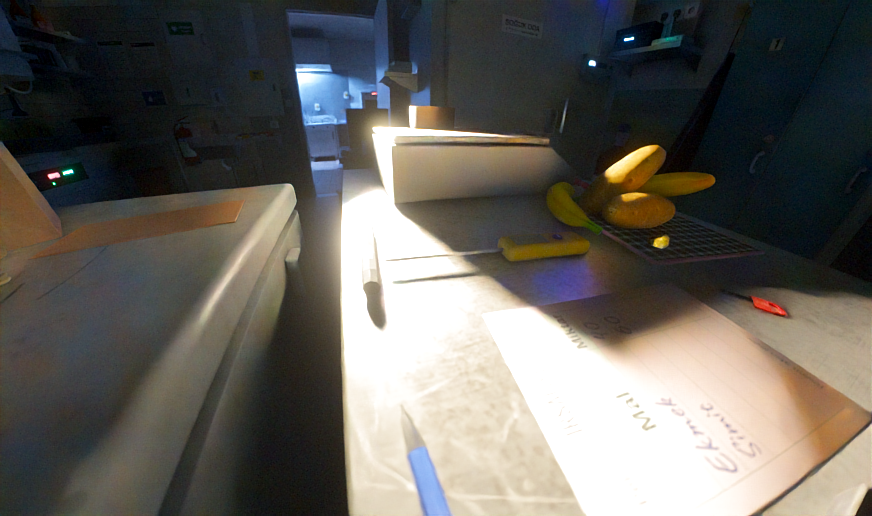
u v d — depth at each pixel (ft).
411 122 1.738
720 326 0.593
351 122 6.162
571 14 4.744
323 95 18.532
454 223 1.149
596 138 6.792
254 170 8.426
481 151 1.294
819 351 0.511
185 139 7.633
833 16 2.171
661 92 5.211
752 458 0.330
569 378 0.472
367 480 0.321
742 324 0.601
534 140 1.373
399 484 0.319
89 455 0.303
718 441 0.356
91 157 5.186
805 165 2.646
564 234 0.943
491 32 4.500
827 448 0.330
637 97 5.742
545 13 4.596
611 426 0.388
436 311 0.639
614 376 0.473
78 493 0.267
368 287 0.671
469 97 4.997
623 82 5.988
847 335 0.555
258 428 0.755
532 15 4.549
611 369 0.488
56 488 0.263
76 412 0.350
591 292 0.723
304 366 1.411
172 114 7.529
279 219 1.367
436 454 0.356
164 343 0.497
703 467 0.325
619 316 0.630
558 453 0.355
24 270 0.699
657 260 0.885
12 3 4.293
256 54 7.490
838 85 2.265
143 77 6.794
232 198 1.435
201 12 6.330
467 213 1.270
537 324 0.604
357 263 0.826
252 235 1.013
